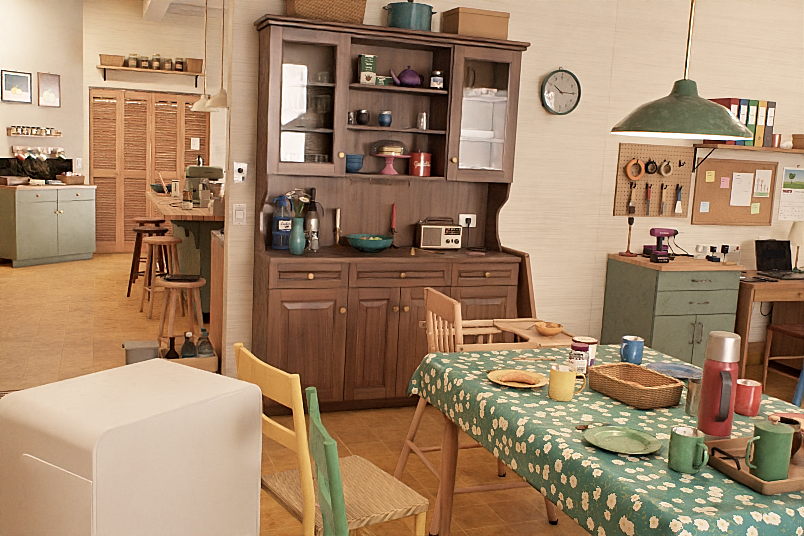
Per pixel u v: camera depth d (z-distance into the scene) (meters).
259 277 4.512
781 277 5.483
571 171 5.348
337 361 4.468
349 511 2.320
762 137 5.572
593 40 5.256
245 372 2.350
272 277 4.264
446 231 4.887
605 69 5.321
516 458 2.258
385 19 4.739
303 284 4.330
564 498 2.025
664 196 5.587
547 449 2.115
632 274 5.284
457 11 4.610
